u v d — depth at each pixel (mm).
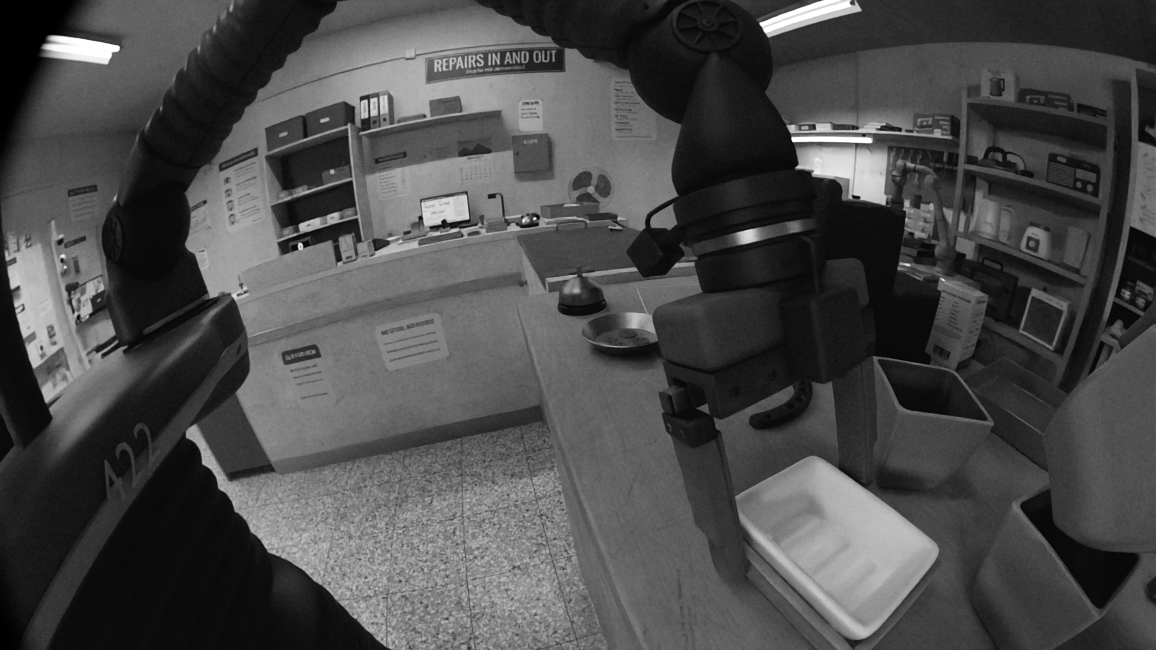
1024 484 257
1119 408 76
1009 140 1249
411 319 1421
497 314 1567
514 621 980
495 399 1742
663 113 161
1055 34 601
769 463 319
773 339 159
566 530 1302
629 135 3240
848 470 238
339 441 1498
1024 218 1344
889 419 244
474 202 3029
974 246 1715
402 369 1496
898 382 297
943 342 466
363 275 1256
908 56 1589
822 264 157
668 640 189
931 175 1375
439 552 1176
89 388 78
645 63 135
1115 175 711
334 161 2301
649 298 679
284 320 1166
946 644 156
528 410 1835
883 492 278
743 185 138
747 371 157
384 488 1424
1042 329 1225
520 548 1223
